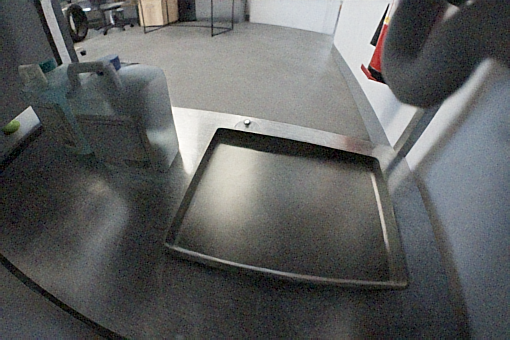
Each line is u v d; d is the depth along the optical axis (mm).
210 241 321
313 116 954
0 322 112
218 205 369
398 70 123
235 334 229
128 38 2105
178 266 291
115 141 325
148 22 2492
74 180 384
